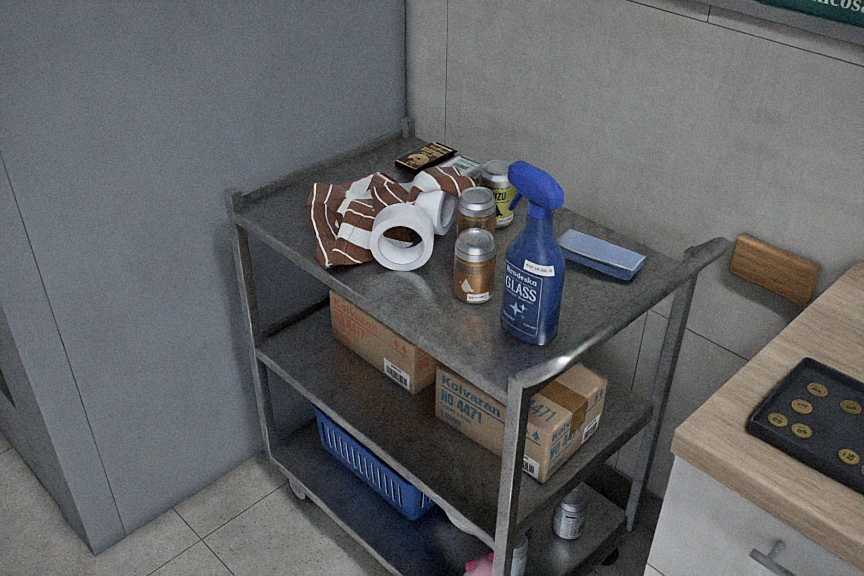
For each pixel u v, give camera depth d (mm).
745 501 1055
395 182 1691
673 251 1646
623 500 2064
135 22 1468
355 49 1850
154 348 1816
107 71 1471
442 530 1845
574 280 1441
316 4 1724
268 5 1644
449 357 1282
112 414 1813
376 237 1421
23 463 2187
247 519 2050
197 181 1706
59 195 1508
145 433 1905
